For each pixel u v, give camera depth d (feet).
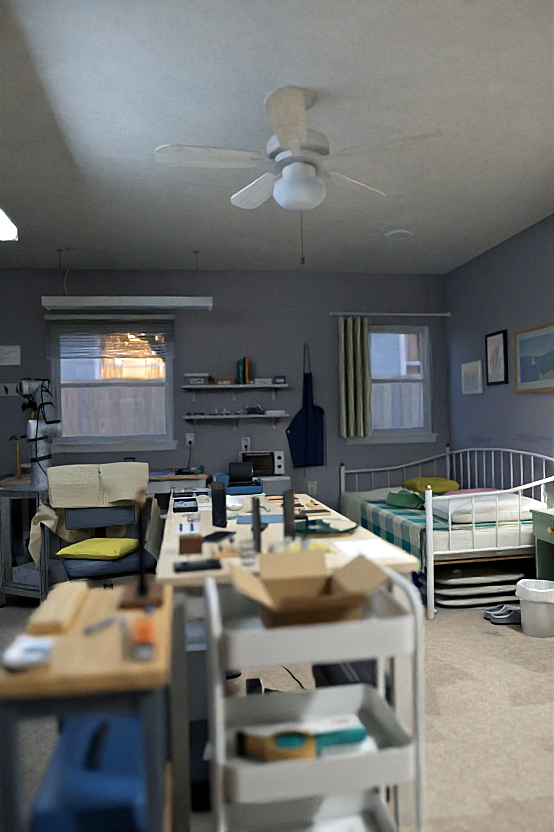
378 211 12.635
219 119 8.569
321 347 17.770
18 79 7.348
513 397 14.715
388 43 6.855
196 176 10.585
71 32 6.483
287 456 17.595
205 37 6.670
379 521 14.113
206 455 17.226
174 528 7.330
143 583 4.408
